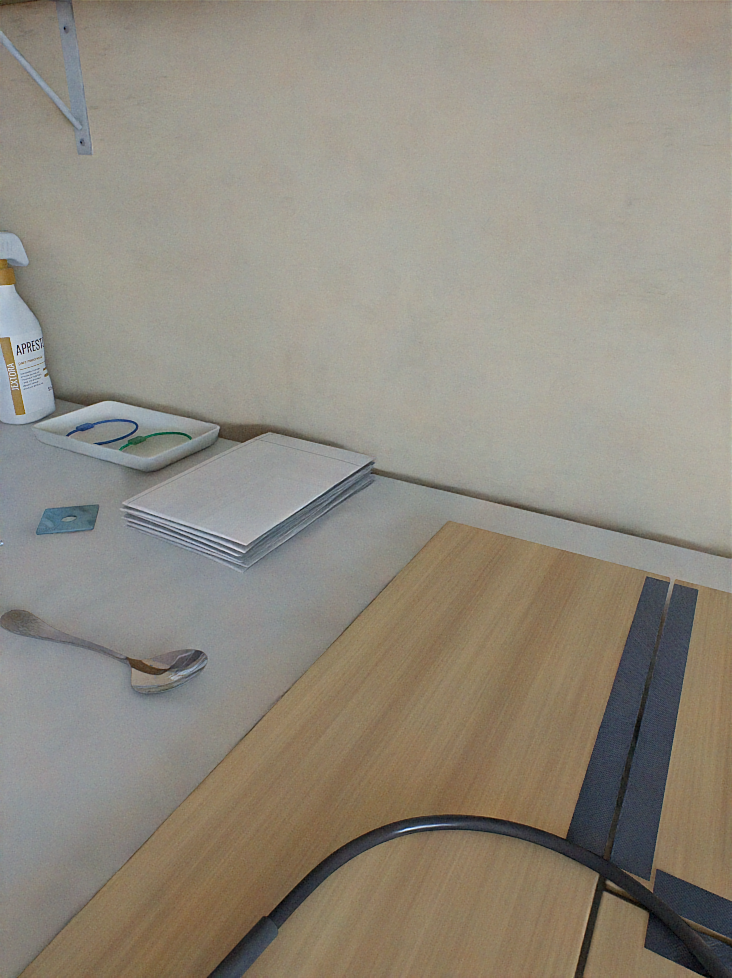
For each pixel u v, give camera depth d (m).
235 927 0.285
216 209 0.764
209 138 0.734
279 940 0.280
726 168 0.522
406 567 0.549
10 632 0.483
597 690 0.421
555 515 0.700
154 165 0.783
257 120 0.699
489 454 0.711
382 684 0.422
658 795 0.349
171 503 0.606
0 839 0.334
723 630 0.479
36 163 0.872
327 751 0.372
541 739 0.383
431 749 0.375
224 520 0.579
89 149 0.816
